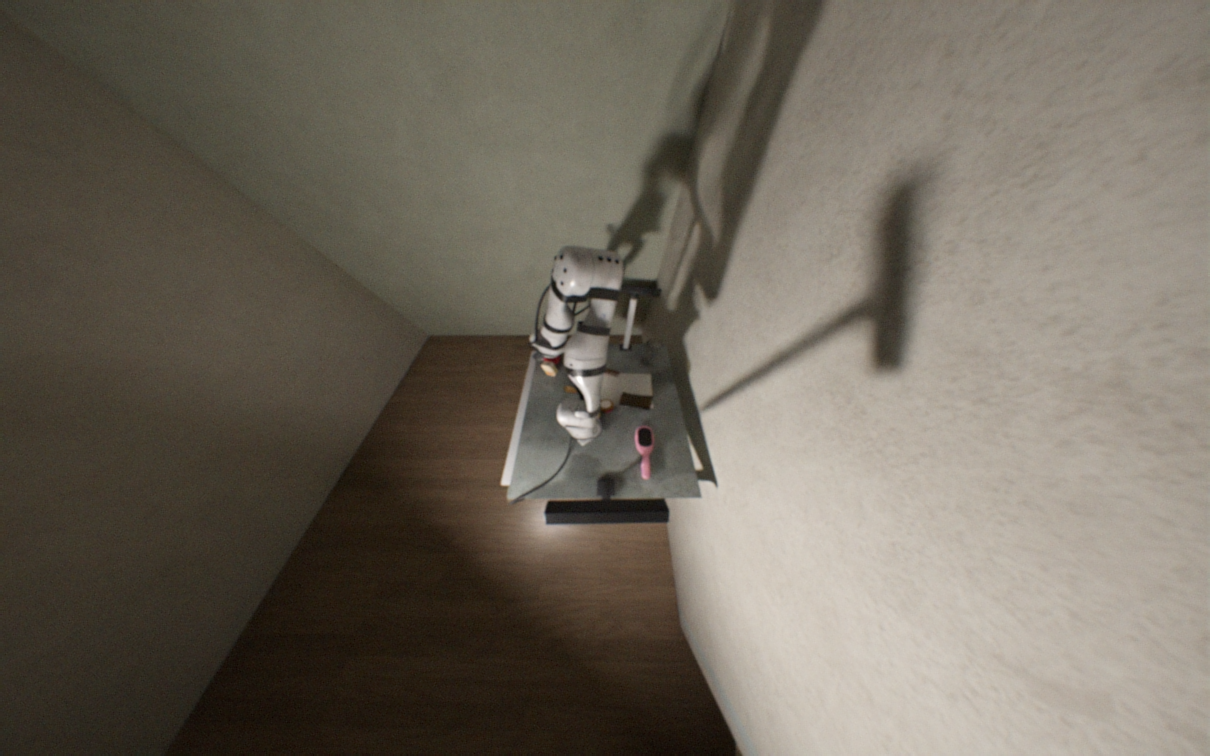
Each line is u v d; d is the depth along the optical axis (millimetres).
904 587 289
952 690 249
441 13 704
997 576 220
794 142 455
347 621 1175
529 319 2133
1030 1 203
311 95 860
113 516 857
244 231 1170
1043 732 197
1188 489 148
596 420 576
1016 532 210
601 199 1185
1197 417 146
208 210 1064
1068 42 186
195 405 1029
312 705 1023
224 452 1107
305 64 794
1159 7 156
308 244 1423
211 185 1072
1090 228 178
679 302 1158
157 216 943
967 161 238
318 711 1013
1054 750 193
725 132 714
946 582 253
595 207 1221
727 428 706
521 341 2328
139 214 906
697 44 753
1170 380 153
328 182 1121
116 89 849
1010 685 213
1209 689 143
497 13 703
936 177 260
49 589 758
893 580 300
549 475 778
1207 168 143
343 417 1611
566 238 1385
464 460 1641
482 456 1656
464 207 1224
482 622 1166
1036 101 200
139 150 906
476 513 1448
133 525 894
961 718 243
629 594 1219
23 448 725
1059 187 190
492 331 2322
